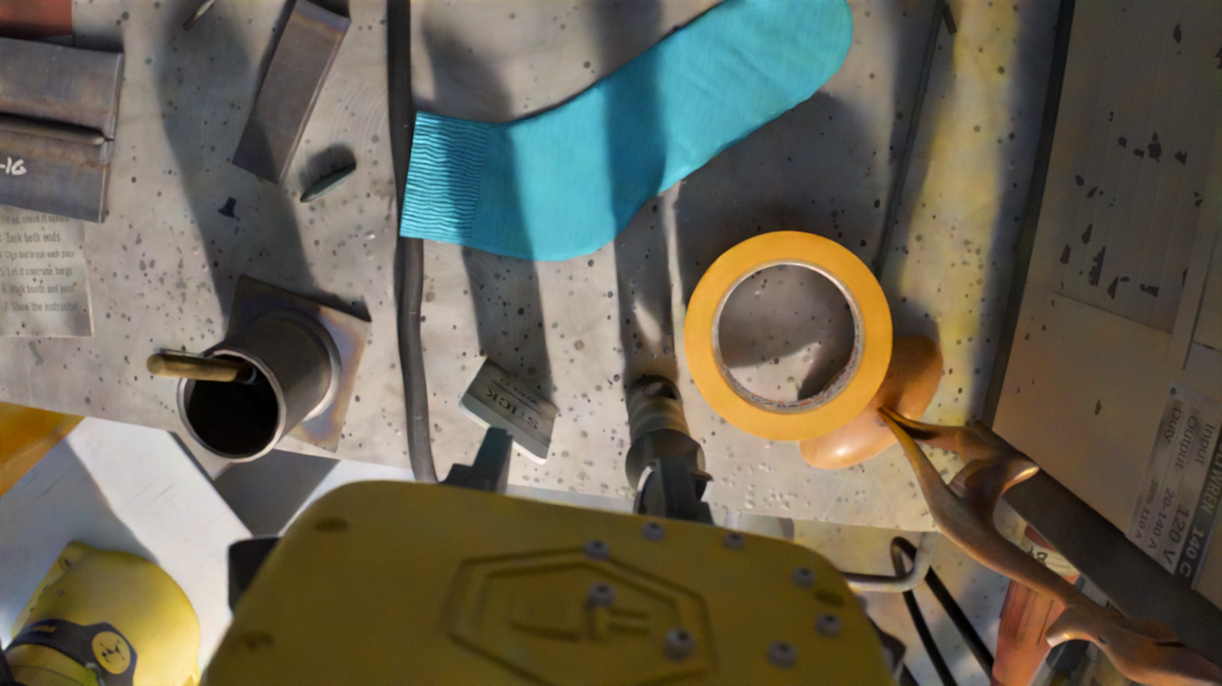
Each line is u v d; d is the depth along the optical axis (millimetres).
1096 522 344
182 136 451
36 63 430
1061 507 375
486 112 452
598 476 501
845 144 458
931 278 476
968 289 478
